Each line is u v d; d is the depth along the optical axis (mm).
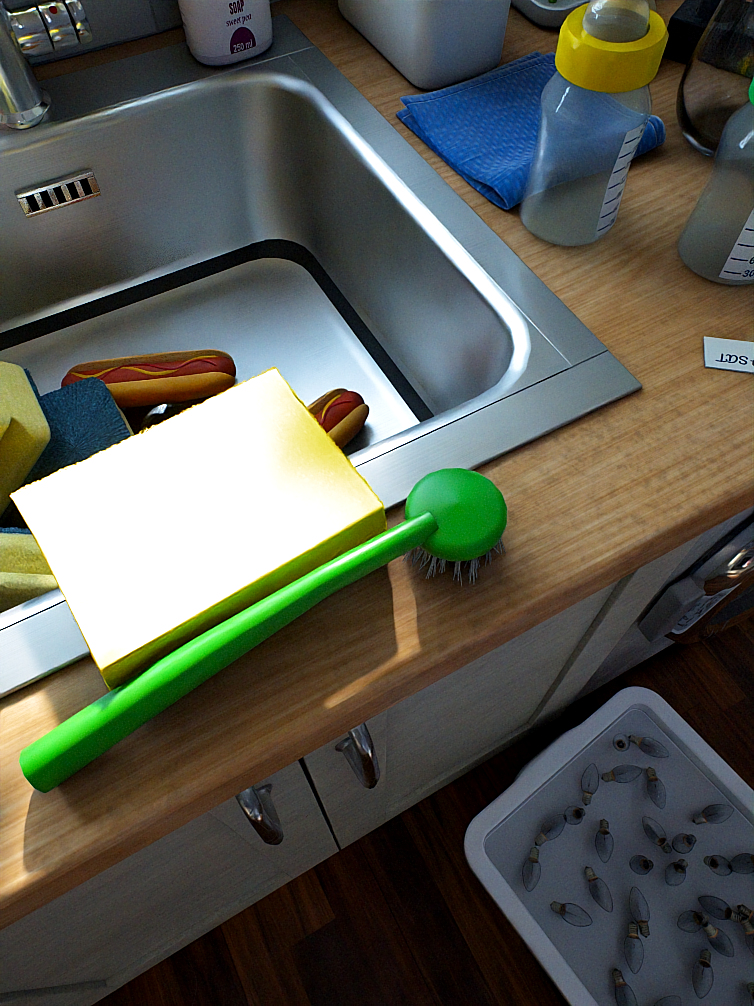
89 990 831
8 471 520
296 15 672
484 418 424
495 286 481
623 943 886
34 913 511
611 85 413
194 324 696
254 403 388
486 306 482
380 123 578
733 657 1278
